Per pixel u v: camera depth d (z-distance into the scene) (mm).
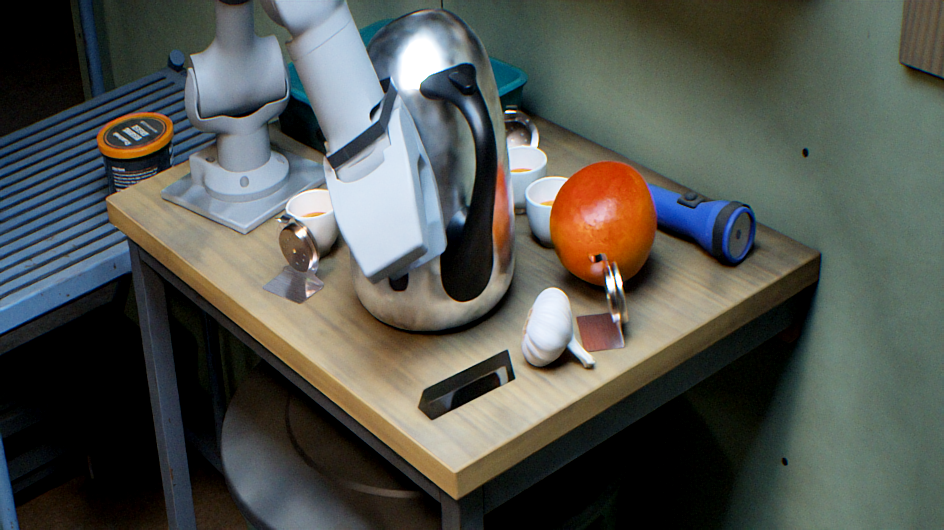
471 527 1499
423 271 1563
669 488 1976
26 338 3690
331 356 1608
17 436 3100
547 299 1516
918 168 1501
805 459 1754
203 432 2992
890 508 1669
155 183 1957
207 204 1875
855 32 1514
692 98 1728
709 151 1731
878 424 1646
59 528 3120
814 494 1759
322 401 1651
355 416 1567
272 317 1680
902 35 1454
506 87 1877
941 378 1556
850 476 1704
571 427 1508
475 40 1531
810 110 1591
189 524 2145
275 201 1858
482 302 1592
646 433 1981
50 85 4808
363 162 1452
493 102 1541
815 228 1635
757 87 1642
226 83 1817
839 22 1526
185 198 1894
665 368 1558
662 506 1999
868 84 1520
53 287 2100
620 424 1572
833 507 1740
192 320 3079
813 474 1751
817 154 1602
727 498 1888
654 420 1959
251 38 1798
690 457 1922
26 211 2266
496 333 1600
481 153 1459
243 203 1865
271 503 1789
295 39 1426
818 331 1677
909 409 1604
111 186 2206
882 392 1627
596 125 1878
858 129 1547
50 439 3078
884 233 1560
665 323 1574
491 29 1991
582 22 1842
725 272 1631
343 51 1425
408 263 1442
